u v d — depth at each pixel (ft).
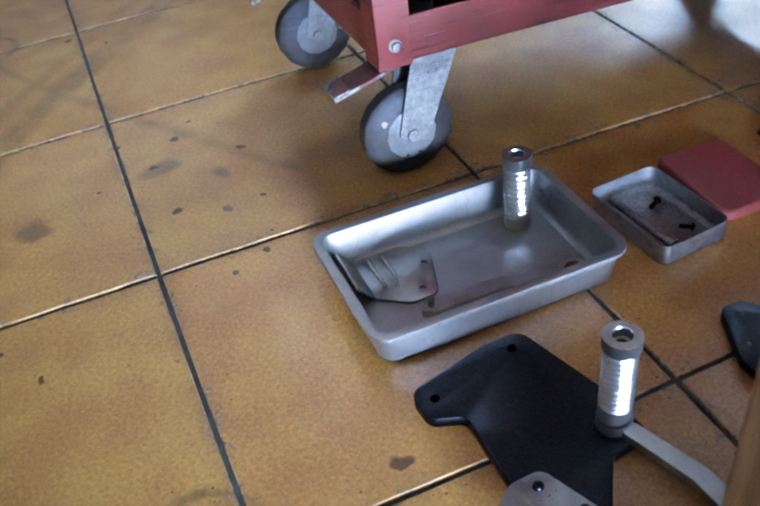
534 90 3.427
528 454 2.018
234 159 3.225
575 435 2.048
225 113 3.511
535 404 2.135
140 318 2.571
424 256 2.641
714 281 2.468
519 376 2.212
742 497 1.111
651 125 3.151
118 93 3.753
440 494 1.993
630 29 3.789
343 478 2.054
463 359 2.278
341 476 2.059
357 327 2.458
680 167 2.870
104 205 3.067
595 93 3.368
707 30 3.724
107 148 3.384
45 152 3.410
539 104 3.338
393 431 2.153
